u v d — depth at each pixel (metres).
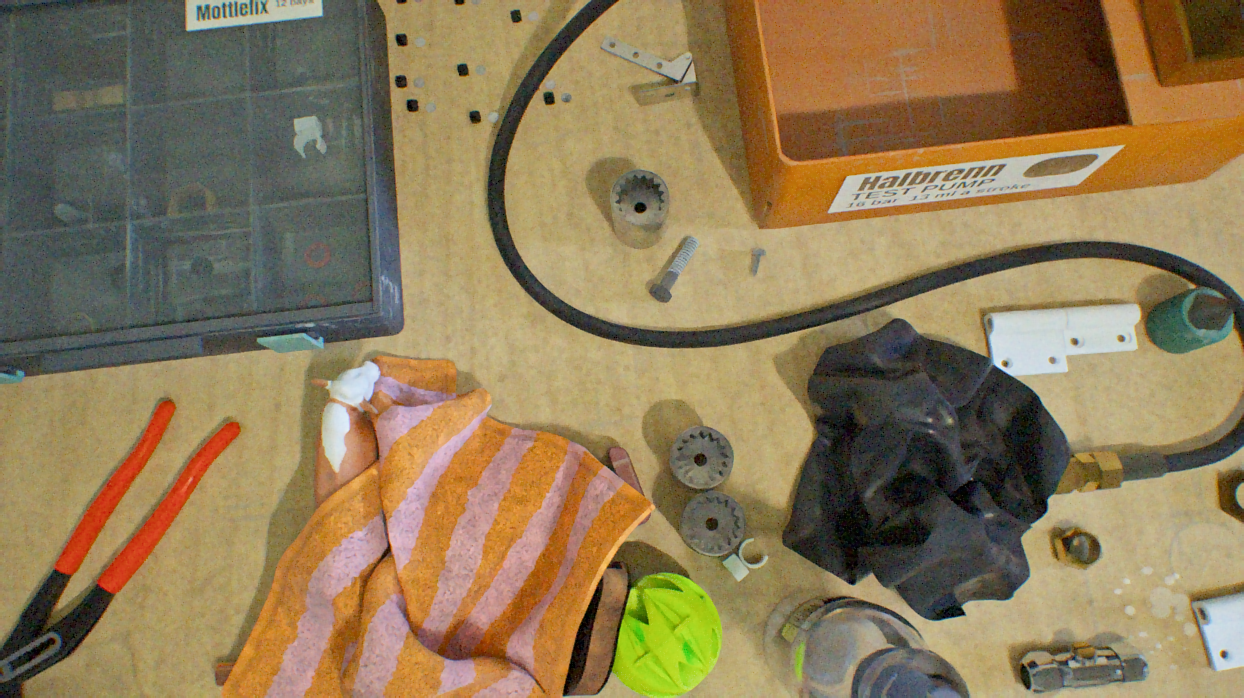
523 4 0.655
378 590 0.492
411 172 0.630
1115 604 0.563
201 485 0.588
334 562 0.502
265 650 0.545
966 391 0.565
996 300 0.604
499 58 0.647
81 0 0.593
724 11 0.651
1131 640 0.559
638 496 0.498
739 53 0.600
